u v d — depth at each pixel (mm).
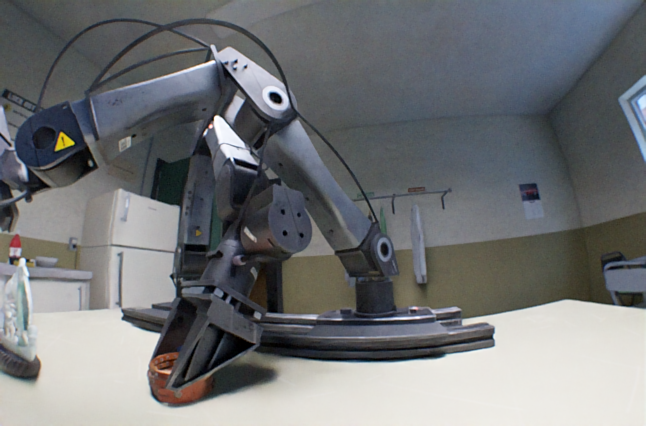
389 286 337
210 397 171
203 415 141
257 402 171
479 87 1910
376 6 1220
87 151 168
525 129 2171
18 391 79
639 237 982
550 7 863
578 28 906
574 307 269
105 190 1496
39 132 113
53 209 1051
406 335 251
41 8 607
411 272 2276
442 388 169
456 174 2336
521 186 2088
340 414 153
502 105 2122
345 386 202
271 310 3843
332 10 1265
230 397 176
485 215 2164
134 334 322
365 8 1242
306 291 2531
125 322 388
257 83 247
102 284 1043
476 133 2349
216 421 136
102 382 149
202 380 175
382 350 268
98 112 142
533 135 2128
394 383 196
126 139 180
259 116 257
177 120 221
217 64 213
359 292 345
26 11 551
